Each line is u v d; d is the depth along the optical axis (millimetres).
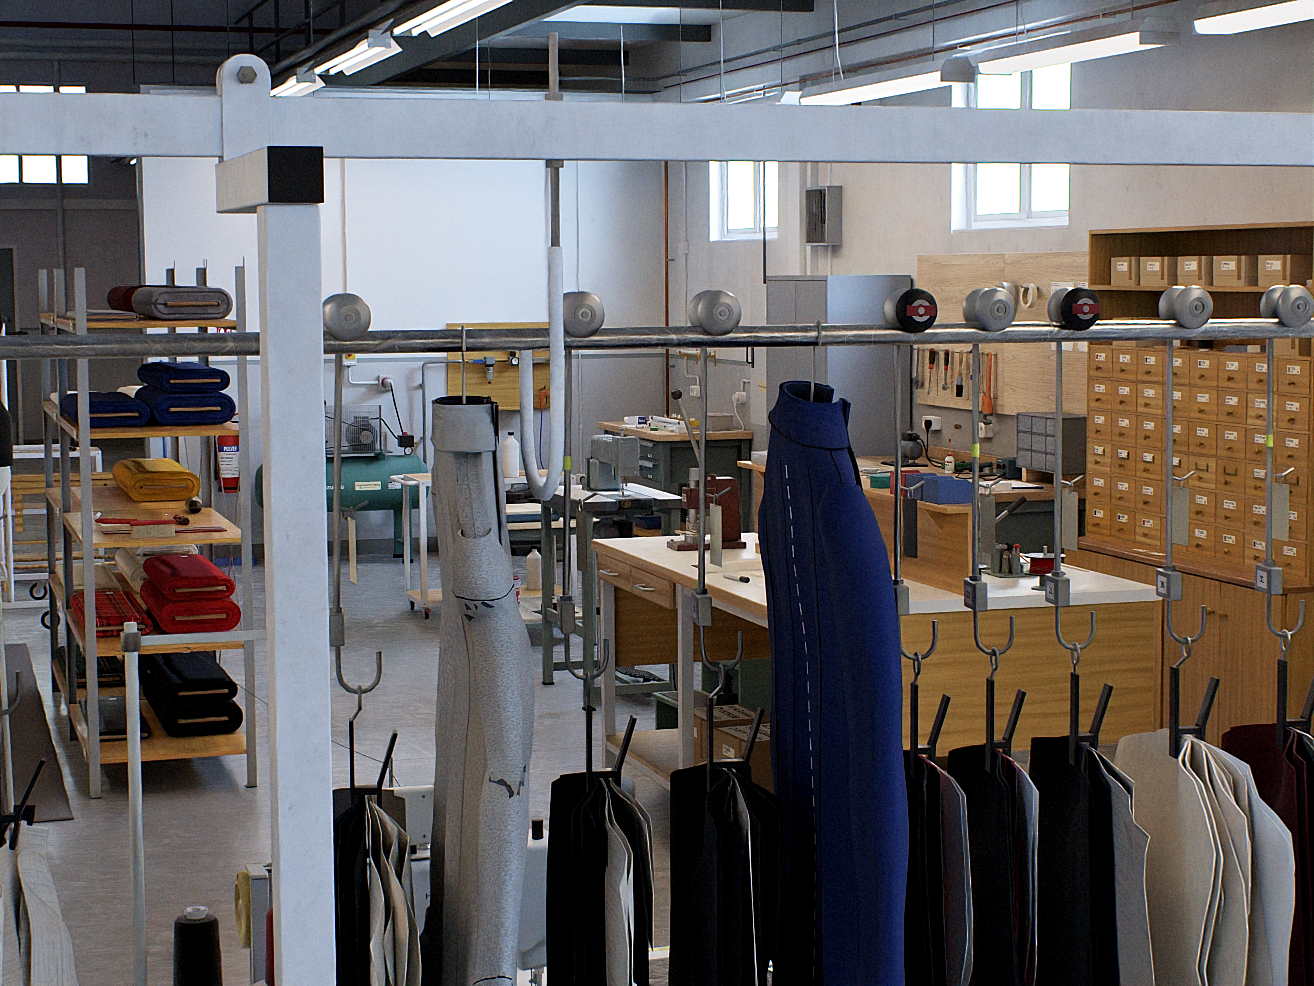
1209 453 8609
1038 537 9958
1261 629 8139
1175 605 8689
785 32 13446
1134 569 8971
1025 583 6963
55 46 24540
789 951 2879
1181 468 8803
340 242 15125
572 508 9843
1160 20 7907
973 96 11326
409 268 15277
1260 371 8264
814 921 2709
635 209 15701
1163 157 2646
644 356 15816
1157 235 9504
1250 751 2985
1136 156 2636
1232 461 8462
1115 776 2753
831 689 2565
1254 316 8855
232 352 2487
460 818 2485
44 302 10240
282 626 2111
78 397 8104
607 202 15638
